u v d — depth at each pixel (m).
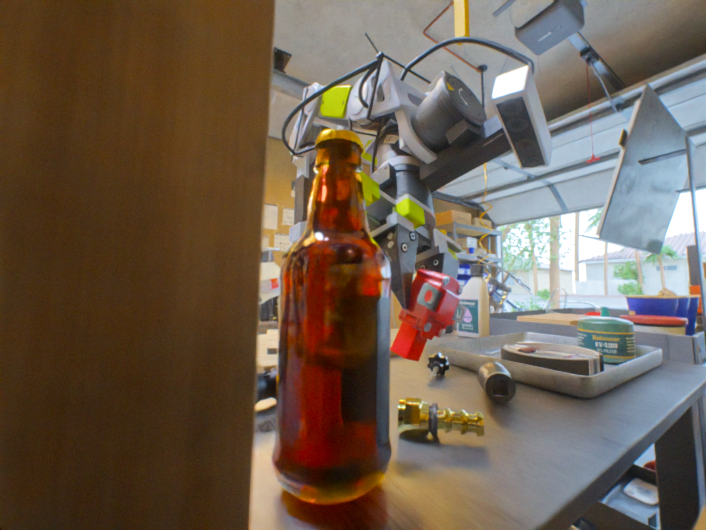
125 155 0.076
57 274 0.067
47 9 0.070
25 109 0.066
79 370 0.068
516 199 4.736
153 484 0.074
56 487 0.064
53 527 0.063
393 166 0.291
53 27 0.070
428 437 0.203
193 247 0.083
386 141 0.319
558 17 1.631
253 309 0.091
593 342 0.411
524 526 0.126
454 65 2.420
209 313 0.084
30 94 0.067
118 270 0.073
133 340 0.074
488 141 0.259
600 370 0.335
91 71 0.073
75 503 0.066
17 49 0.066
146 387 0.074
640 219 0.680
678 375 0.357
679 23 2.023
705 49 2.237
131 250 0.075
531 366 0.312
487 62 2.382
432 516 0.131
